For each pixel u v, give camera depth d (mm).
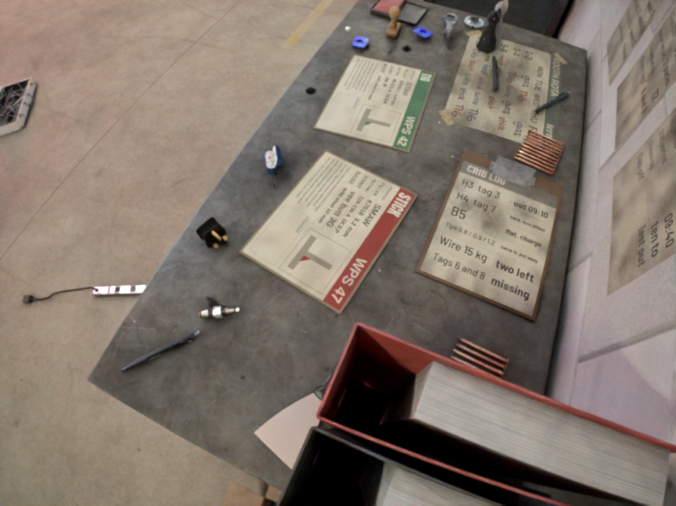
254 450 524
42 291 1443
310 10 2331
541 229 683
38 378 1282
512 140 791
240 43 2169
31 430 1197
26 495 1097
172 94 1966
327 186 730
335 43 947
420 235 683
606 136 697
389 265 656
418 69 894
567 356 561
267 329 606
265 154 734
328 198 717
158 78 2035
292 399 557
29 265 1498
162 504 1109
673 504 256
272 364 580
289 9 2340
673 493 261
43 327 1373
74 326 1377
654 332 379
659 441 240
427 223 695
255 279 645
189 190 1665
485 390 273
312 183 734
